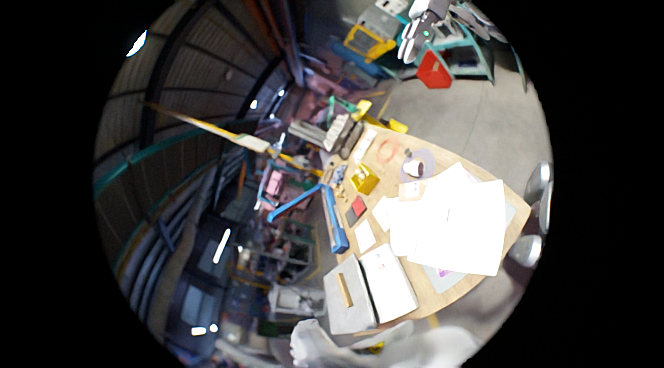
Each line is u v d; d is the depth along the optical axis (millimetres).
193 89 1697
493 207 117
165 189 851
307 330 77
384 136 646
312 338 62
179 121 1952
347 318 249
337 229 644
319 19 1426
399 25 752
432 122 1132
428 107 1211
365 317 209
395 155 527
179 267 1026
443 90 963
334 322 273
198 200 2367
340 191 860
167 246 2413
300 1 965
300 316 1910
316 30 1898
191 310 1889
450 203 241
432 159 342
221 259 5633
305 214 4517
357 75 2753
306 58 4346
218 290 3963
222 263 5470
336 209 803
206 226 6647
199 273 3968
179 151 994
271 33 2449
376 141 705
